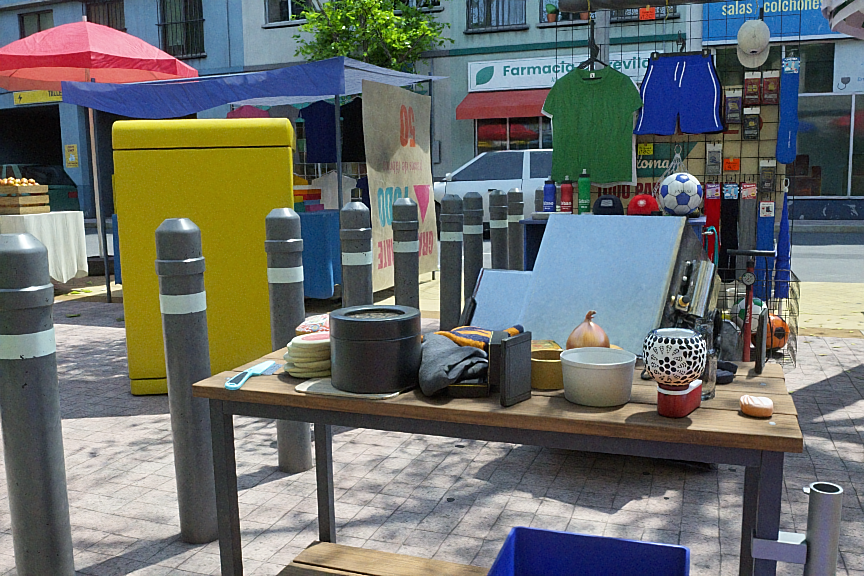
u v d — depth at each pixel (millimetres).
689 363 1097
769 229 4421
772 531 1085
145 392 3697
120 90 5998
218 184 3618
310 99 6975
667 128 4475
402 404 1241
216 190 3620
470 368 1301
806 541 1081
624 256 2636
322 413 1309
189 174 3595
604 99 4567
